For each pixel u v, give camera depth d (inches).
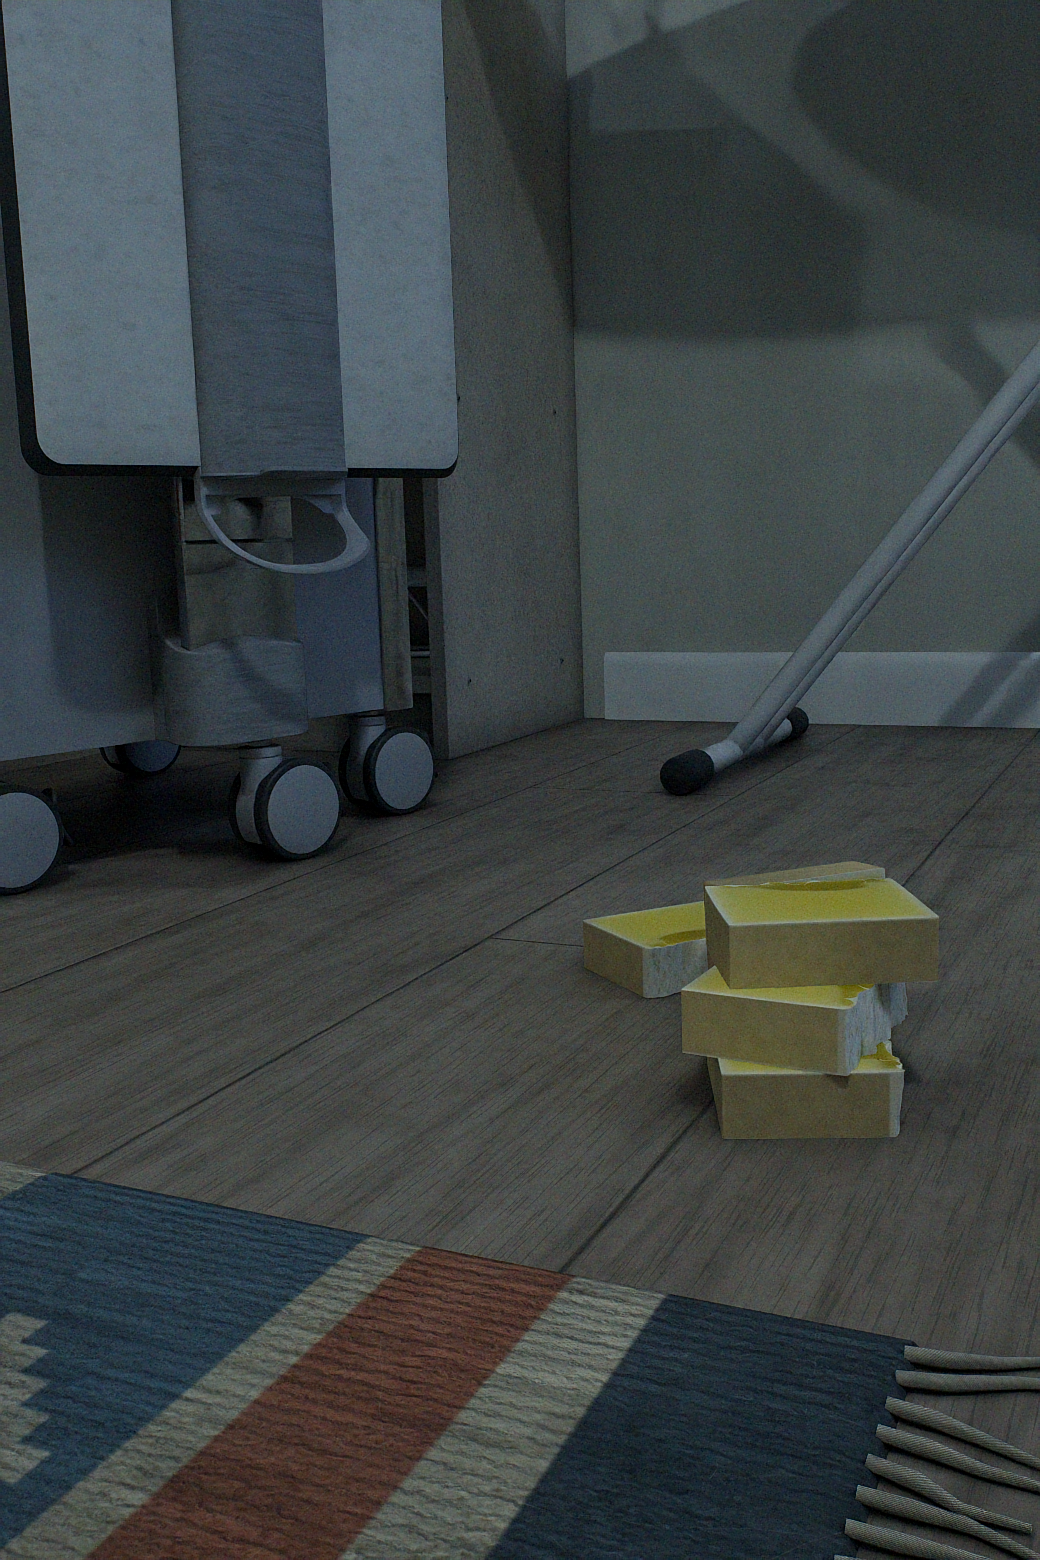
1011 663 63.90
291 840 41.58
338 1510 13.35
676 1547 12.70
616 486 70.78
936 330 63.60
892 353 64.51
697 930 29.34
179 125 36.12
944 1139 21.38
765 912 22.74
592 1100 23.33
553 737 66.31
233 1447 14.34
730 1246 18.39
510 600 65.08
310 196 38.33
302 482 39.68
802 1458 13.86
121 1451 14.34
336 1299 17.08
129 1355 16.04
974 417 63.47
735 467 68.20
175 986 30.26
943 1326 16.38
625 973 29.00
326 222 38.91
